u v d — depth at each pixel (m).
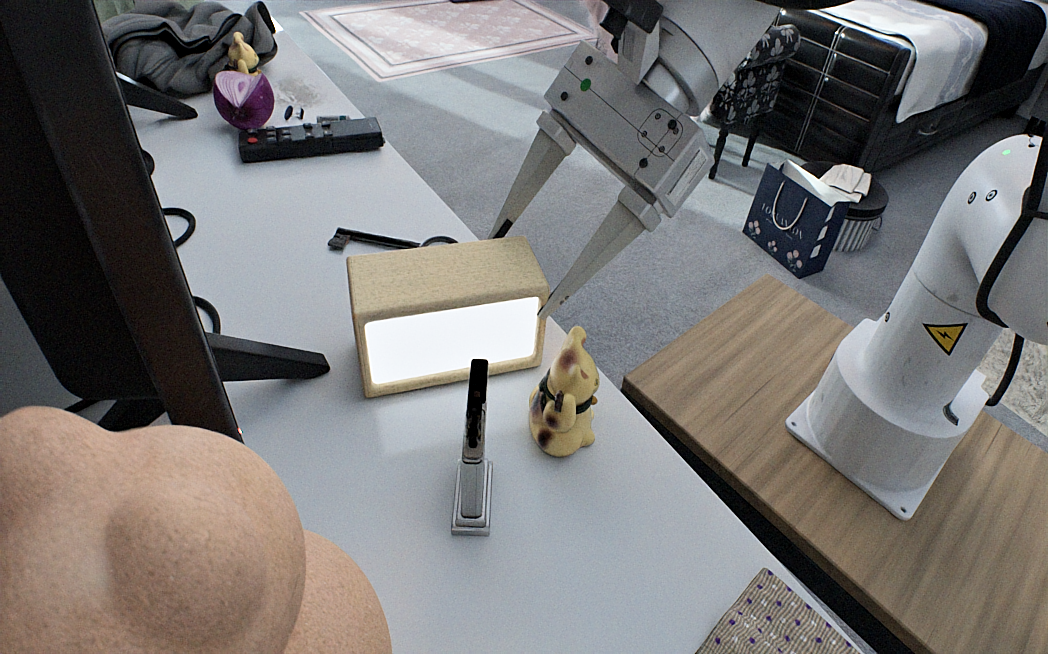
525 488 0.399
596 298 1.884
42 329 0.281
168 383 0.260
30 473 0.146
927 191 2.644
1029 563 0.493
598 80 0.430
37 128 0.239
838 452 0.541
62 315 0.283
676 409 0.585
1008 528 0.517
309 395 0.441
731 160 2.696
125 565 0.135
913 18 2.446
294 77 0.864
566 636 0.332
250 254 0.556
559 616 0.340
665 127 0.395
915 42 2.172
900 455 0.503
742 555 0.377
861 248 2.243
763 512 0.522
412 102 2.849
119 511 0.143
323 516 0.372
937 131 2.746
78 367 0.300
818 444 0.562
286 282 0.531
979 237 0.382
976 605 0.463
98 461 0.155
